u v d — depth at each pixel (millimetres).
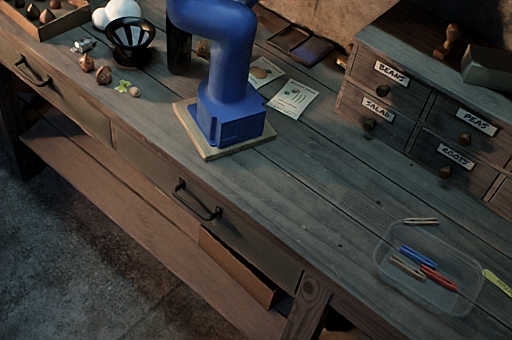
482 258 1062
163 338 1727
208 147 1142
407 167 1196
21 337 1676
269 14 1515
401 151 1215
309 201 1102
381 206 1117
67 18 1340
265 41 1432
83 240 1921
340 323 1579
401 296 986
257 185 1113
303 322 1205
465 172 1130
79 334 1704
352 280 995
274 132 1194
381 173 1178
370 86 1171
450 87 1053
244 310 1570
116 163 1865
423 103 1106
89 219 1981
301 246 1030
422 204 1133
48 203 2004
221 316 1798
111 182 1810
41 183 2059
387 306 969
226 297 1590
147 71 1301
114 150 1376
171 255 1658
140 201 1774
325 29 1451
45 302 1758
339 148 1210
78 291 1796
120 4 1336
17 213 1961
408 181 1170
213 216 1178
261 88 1309
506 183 1080
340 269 1007
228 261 1596
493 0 1127
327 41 1469
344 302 1060
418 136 1160
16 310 1730
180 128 1192
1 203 1980
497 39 1165
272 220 1061
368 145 1226
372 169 1181
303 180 1137
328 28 1443
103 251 1903
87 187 1785
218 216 1198
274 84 1324
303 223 1065
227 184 1106
